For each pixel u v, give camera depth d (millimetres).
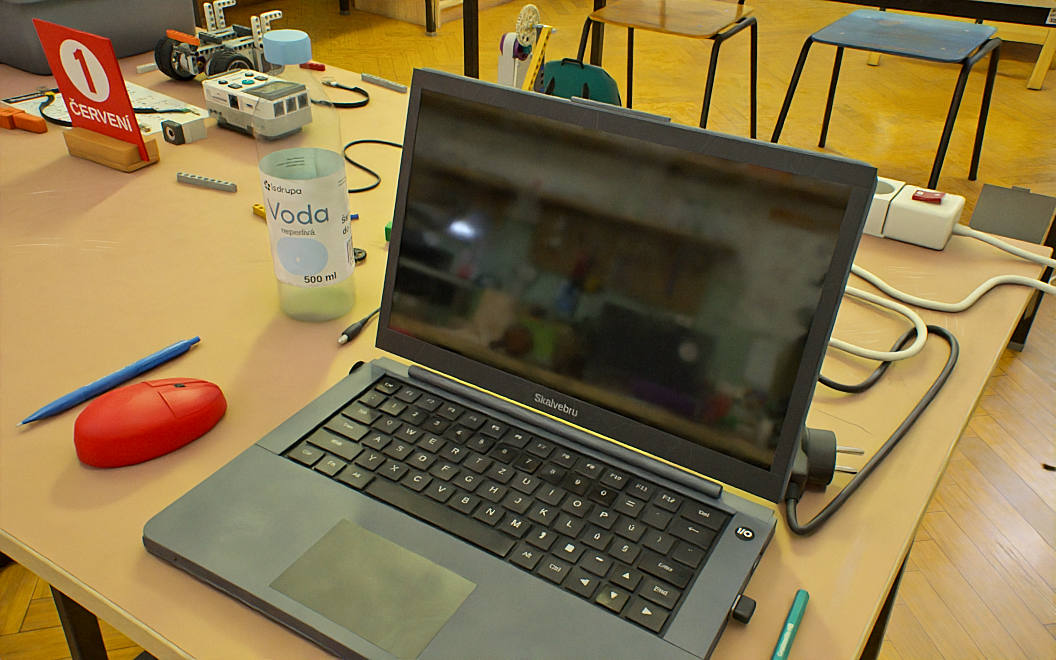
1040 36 3578
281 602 520
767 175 553
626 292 609
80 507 601
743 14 2770
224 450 649
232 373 725
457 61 3857
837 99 3544
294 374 726
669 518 583
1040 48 4077
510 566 545
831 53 4039
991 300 850
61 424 670
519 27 993
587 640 503
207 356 744
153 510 599
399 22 4316
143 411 630
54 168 1035
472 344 675
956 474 1760
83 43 983
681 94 3575
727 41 4184
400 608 517
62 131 1124
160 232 920
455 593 527
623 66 3858
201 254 885
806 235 548
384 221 957
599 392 631
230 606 536
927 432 687
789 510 594
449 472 613
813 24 4425
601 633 507
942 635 1450
